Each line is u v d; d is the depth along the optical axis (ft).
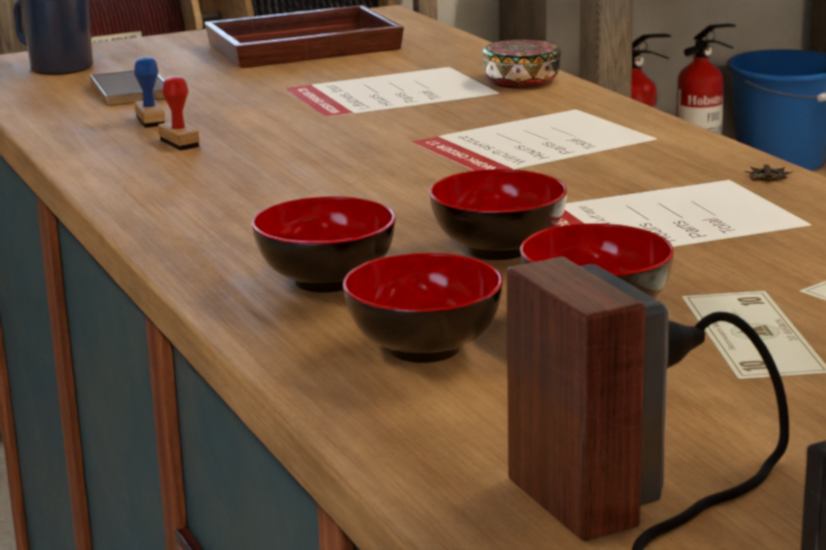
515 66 6.219
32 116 6.106
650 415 3.121
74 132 5.888
